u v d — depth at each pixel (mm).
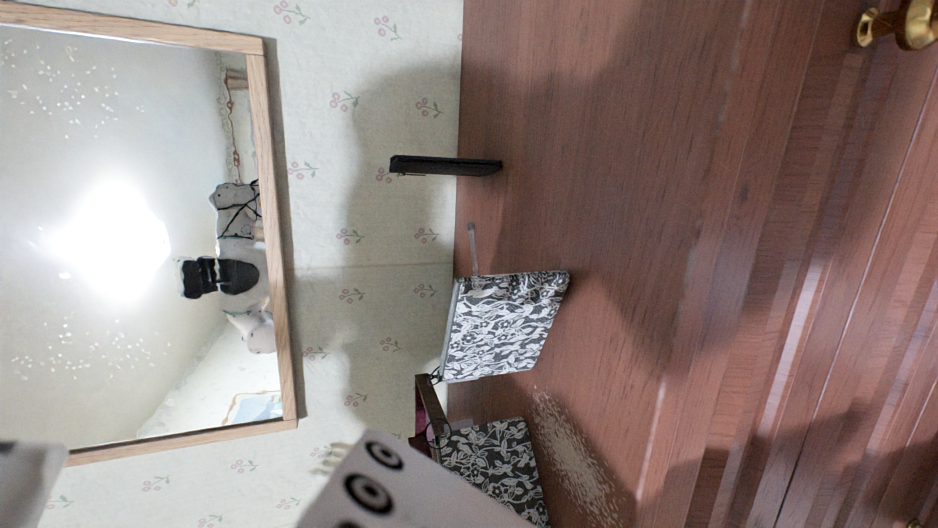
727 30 173
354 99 551
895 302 310
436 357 717
